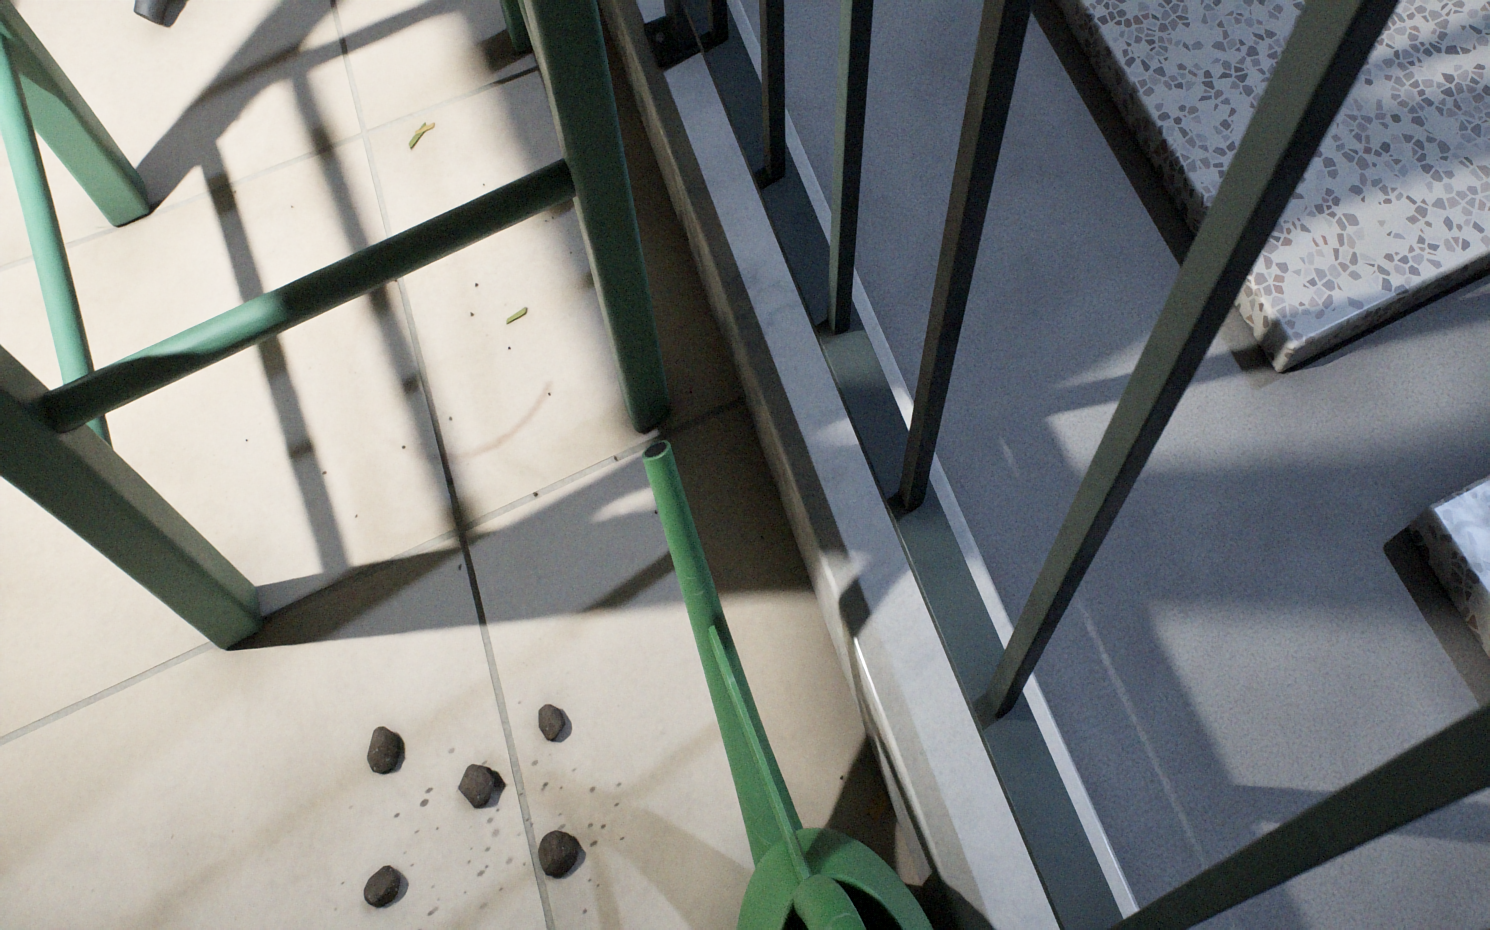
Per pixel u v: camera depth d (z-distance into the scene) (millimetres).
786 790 593
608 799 667
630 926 638
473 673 701
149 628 719
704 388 780
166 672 707
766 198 671
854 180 530
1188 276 268
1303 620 703
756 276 732
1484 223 782
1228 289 263
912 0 925
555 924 640
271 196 857
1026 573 720
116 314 816
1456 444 749
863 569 646
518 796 670
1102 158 854
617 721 686
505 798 669
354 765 680
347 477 759
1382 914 634
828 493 666
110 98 899
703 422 769
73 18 933
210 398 786
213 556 666
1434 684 685
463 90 895
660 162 839
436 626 714
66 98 760
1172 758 671
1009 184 847
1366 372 773
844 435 682
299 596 725
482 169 863
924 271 817
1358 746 671
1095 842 582
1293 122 218
